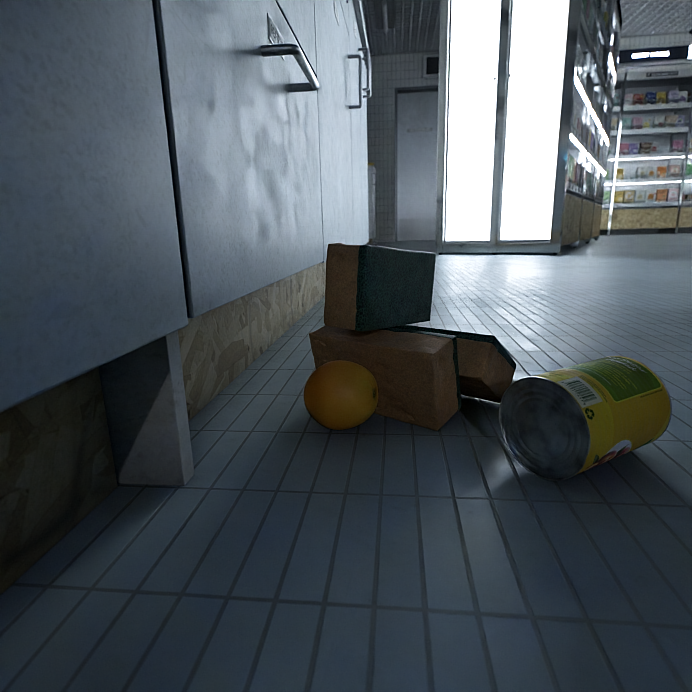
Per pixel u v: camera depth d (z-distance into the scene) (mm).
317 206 799
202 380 495
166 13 277
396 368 426
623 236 6199
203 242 329
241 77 409
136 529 296
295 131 626
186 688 191
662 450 378
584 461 309
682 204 6476
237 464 375
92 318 209
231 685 192
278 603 233
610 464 359
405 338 435
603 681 189
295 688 190
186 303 311
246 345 640
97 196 213
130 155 239
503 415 366
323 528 291
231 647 209
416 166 6829
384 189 6858
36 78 177
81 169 202
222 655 206
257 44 456
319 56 820
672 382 537
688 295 1158
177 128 290
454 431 424
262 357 695
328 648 208
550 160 2789
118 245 229
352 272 424
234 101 392
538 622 218
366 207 2074
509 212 2976
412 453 385
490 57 2840
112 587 247
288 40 586
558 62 2660
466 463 366
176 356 331
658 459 364
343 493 329
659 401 345
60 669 201
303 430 436
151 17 260
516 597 233
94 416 319
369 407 411
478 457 375
